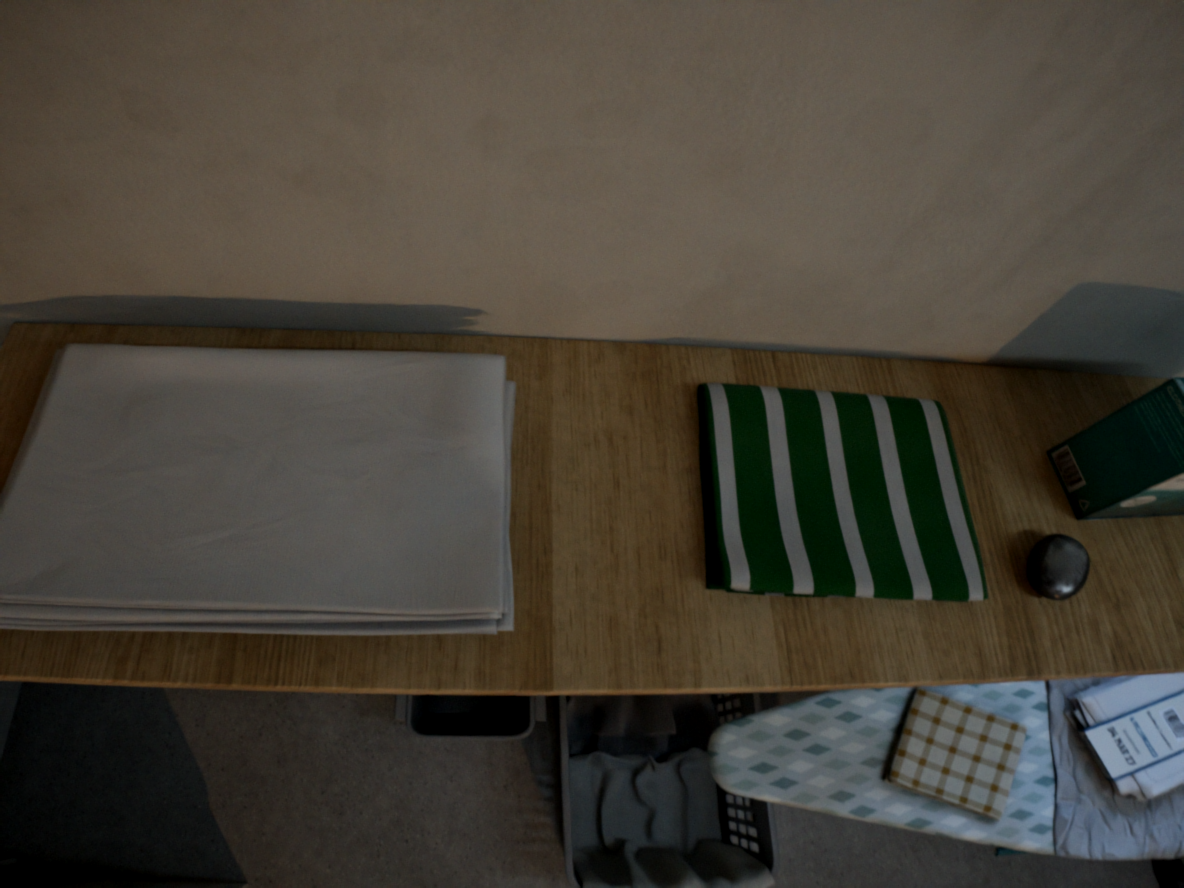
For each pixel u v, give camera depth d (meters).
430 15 0.255
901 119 0.304
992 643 0.394
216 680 0.339
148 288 0.409
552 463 0.423
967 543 0.415
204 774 1.545
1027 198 0.349
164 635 0.347
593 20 0.259
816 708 0.917
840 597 0.399
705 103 0.297
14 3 0.238
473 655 0.361
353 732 1.635
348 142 0.314
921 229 0.373
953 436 0.467
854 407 0.456
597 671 0.364
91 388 0.382
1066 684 0.966
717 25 0.261
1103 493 0.424
